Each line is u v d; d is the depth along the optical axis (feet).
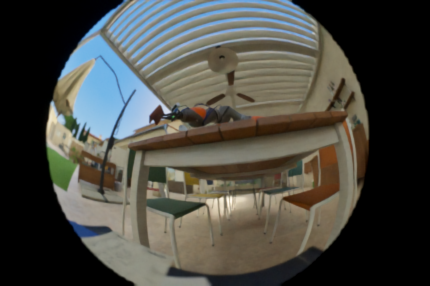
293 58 3.404
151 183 20.928
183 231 2.605
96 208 1.514
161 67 5.028
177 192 14.805
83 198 1.289
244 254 1.168
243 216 4.194
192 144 1.076
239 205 6.941
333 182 2.155
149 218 3.132
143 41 3.018
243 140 0.904
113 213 2.073
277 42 2.783
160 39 3.273
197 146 1.048
